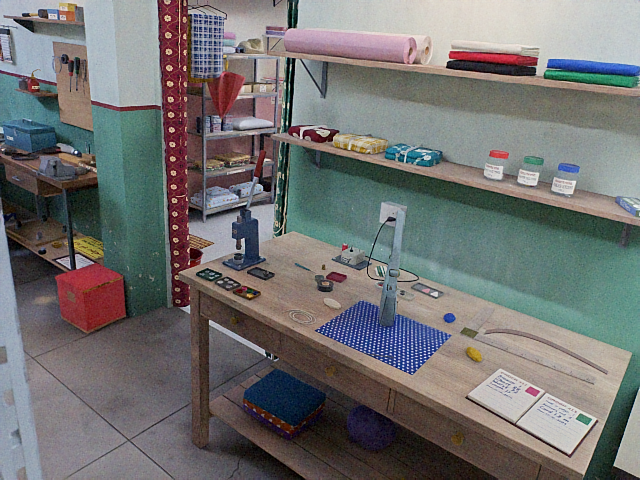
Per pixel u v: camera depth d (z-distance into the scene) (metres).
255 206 5.611
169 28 2.806
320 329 1.723
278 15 5.488
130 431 2.399
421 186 2.075
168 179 3.101
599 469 1.904
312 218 2.474
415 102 2.004
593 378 1.569
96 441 2.327
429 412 1.490
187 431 2.426
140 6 2.776
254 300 1.876
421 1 1.894
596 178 1.678
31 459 0.554
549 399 1.450
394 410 1.569
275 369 2.437
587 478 1.940
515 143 1.809
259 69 5.489
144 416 2.497
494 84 1.805
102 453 2.265
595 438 1.329
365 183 2.238
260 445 2.141
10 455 0.533
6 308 0.488
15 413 0.524
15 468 0.542
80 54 3.344
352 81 2.155
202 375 2.202
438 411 1.427
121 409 2.530
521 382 1.509
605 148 1.641
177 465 2.234
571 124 1.685
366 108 2.145
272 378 2.365
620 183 1.639
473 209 1.963
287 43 2.036
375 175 2.197
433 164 1.885
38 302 3.409
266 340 1.864
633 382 1.758
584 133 1.668
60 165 3.060
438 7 1.860
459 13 1.820
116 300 3.206
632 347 1.733
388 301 1.636
